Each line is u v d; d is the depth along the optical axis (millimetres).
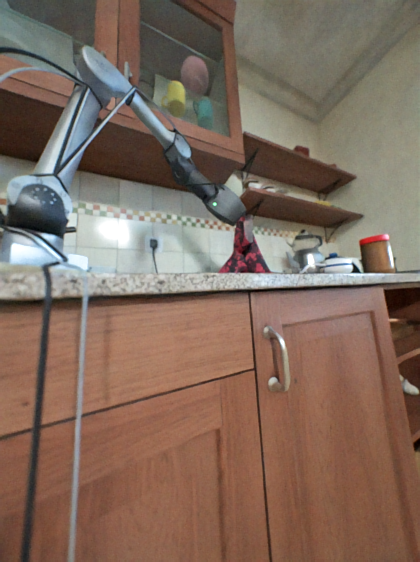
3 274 172
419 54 986
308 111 1494
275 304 341
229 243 988
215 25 760
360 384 409
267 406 300
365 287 478
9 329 188
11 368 184
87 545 188
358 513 347
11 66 431
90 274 202
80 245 698
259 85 1283
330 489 328
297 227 1242
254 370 308
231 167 772
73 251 685
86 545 188
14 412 180
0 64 423
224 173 807
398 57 1068
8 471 173
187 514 229
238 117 726
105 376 216
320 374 363
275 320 335
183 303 269
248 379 293
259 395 297
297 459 317
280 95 1362
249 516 260
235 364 288
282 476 291
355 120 1290
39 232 245
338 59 1201
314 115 1528
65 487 187
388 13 1010
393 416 441
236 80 755
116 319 230
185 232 889
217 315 288
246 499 262
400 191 1058
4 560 168
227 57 754
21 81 437
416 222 995
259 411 294
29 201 220
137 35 590
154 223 832
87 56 326
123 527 202
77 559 183
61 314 208
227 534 245
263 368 308
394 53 1086
